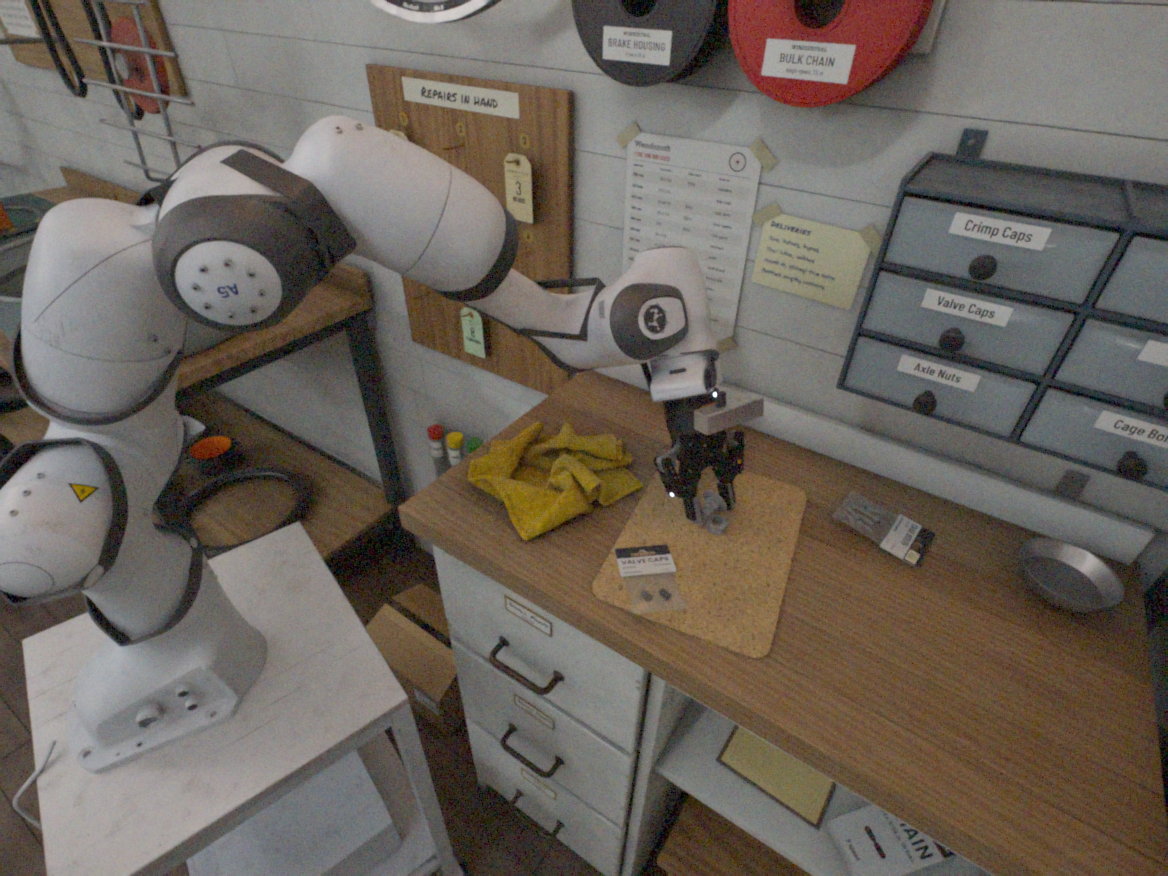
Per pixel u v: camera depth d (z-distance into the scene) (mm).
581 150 958
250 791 698
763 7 640
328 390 1804
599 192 973
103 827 664
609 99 888
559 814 1138
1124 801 559
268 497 1817
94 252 454
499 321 712
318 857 996
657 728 816
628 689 768
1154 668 860
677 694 857
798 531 820
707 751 928
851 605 728
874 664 665
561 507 798
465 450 1557
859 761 580
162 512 1211
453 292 584
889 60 604
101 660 722
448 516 825
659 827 1261
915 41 634
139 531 599
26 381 507
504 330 1228
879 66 610
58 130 1941
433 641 1465
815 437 953
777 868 1083
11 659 1605
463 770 1418
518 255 1065
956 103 672
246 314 457
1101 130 619
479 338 1248
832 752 586
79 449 580
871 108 717
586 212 1005
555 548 785
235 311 452
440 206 513
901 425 888
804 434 962
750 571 761
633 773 913
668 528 817
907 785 564
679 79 782
